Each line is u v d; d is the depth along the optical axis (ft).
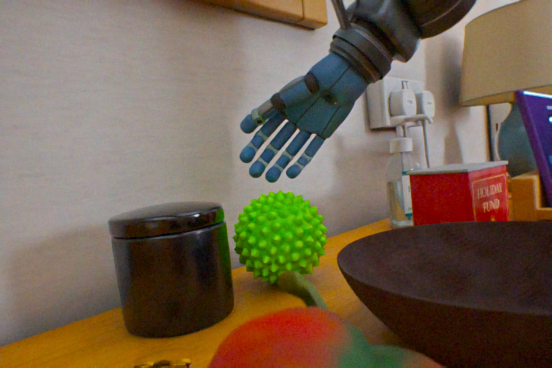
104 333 0.911
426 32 1.160
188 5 1.359
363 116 2.085
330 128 1.275
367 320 0.827
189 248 0.846
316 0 1.710
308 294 0.406
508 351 0.475
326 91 1.203
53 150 1.055
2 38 0.984
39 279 1.024
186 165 1.337
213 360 0.295
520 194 1.584
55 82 1.063
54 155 1.056
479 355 0.506
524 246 0.881
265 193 1.585
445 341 0.522
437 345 0.544
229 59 1.477
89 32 1.128
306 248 1.031
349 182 1.982
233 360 0.272
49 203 1.045
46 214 1.039
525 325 0.441
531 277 0.838
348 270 0.772
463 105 2.917
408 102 2.032
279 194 1.091
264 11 1.531
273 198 1.097
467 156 3.070
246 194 1.516
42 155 1.036
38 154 1.030
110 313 1.044
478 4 3.317
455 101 2.937
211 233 0.887
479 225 0.953
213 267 0.887
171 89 1.305
